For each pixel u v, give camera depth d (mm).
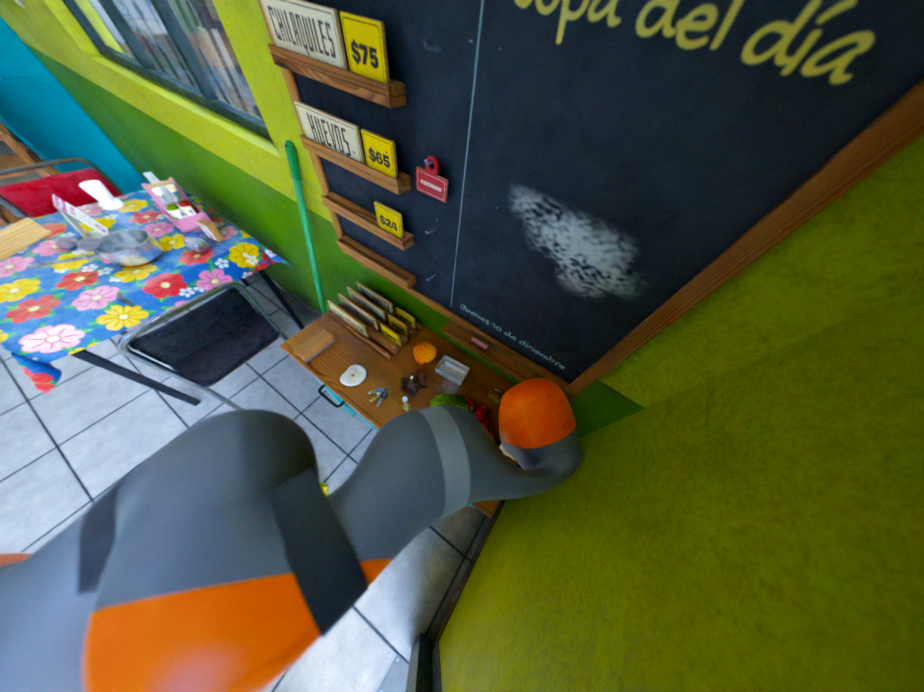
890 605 168
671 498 382
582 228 380
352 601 195
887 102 186
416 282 741
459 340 715
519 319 597
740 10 195
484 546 1114
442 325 875
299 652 168
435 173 438
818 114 206
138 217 1133
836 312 297
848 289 279
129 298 897
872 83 185
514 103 323
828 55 187
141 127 1307
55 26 1066
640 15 224
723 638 236
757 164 243
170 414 1316
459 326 746
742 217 274
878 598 173
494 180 407
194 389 1407
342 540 196
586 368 578
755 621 223
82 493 1080
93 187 1064
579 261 417
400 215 546
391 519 221
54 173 1736
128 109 1237
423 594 1061
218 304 908
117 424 1252
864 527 197
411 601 1043
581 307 476
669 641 275
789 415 296
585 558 480
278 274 1699
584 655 359
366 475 240
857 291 276
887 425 217
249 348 1139
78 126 1823
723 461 340
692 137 256
